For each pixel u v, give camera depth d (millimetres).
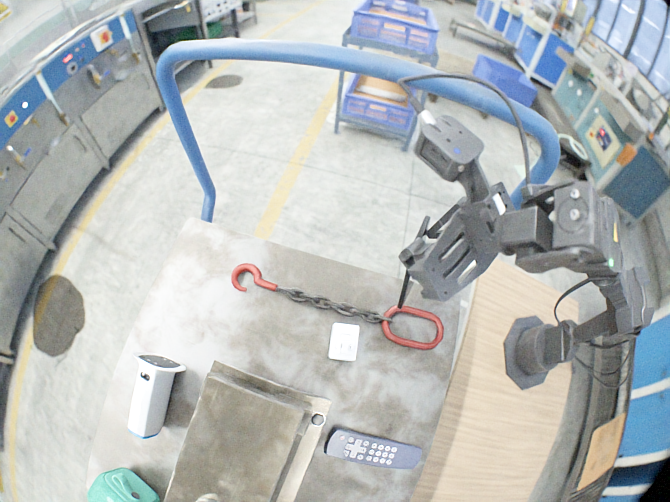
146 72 1402
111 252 1147
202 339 401
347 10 3287
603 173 1179
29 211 873
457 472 371
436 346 397
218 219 1250
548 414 402
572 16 1251
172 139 1562
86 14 1101
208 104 1755
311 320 423
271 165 1425
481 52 2781
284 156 1460
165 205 1292
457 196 1344
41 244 991
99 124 1205
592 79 1143
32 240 922
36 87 675
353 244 1191
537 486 498
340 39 2457
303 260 477
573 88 1484
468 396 470
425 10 1149
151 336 397
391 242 1197
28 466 401
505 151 1584
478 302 587
